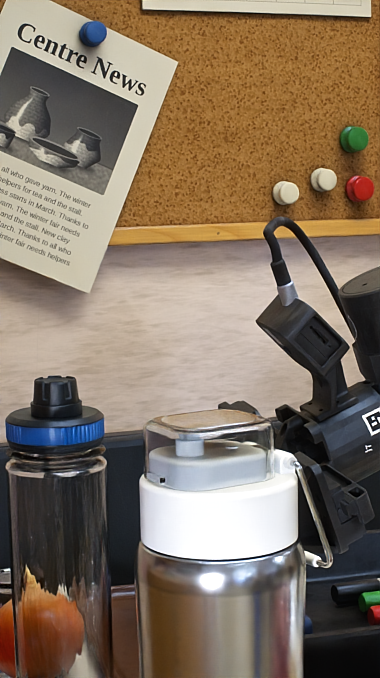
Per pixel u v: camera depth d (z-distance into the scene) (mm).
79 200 1361
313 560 680
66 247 1360
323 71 1455
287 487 639
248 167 1434
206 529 623
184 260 1436
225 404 867
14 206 1335
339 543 752
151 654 647
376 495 1468
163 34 1380
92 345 1407
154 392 1440
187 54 1392
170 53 1385
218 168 1421
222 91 1412
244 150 1430
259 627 629
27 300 1375
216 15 1400
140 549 655
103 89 1360
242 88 1421
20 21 1319
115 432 1391
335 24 1453
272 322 788
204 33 1397
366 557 1234
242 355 1475
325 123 1463
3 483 1306
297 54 1440
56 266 1358
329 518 748
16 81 1323
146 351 1431
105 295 1406
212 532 623
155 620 640
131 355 1425
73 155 1354
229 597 623
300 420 810
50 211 1350
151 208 1398
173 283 1434
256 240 1465
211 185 1420
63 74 1342
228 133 1421
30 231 1344
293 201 1436
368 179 1468
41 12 1327
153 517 639
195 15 1391
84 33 1329
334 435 799
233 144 1424
